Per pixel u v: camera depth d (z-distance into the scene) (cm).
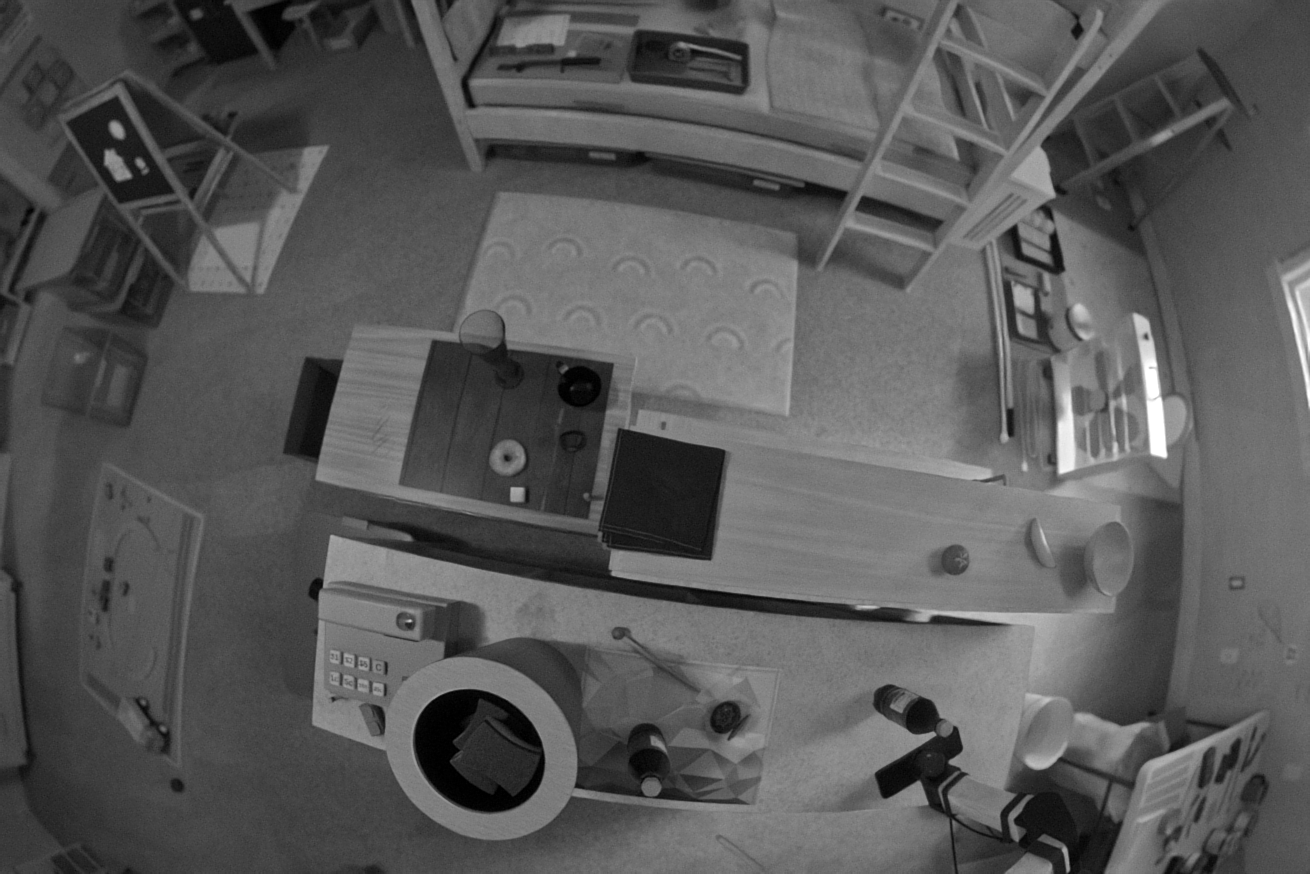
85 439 161.1
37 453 156.7
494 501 120.1
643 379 176.8
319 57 208.5
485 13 143.5
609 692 85.7
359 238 184.5
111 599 147.7
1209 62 96.3
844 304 186.8
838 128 151.7
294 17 179.9
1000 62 92.8
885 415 179.1
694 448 69.9
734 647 88.3
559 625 87.8
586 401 124.6
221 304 177.0
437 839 142.7
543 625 87.6
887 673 88.1
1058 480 177.9
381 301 179.4
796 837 148.4
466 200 189.1
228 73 208.5
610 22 156.6
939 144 150.5
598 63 143.2
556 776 55.0
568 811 148.1
